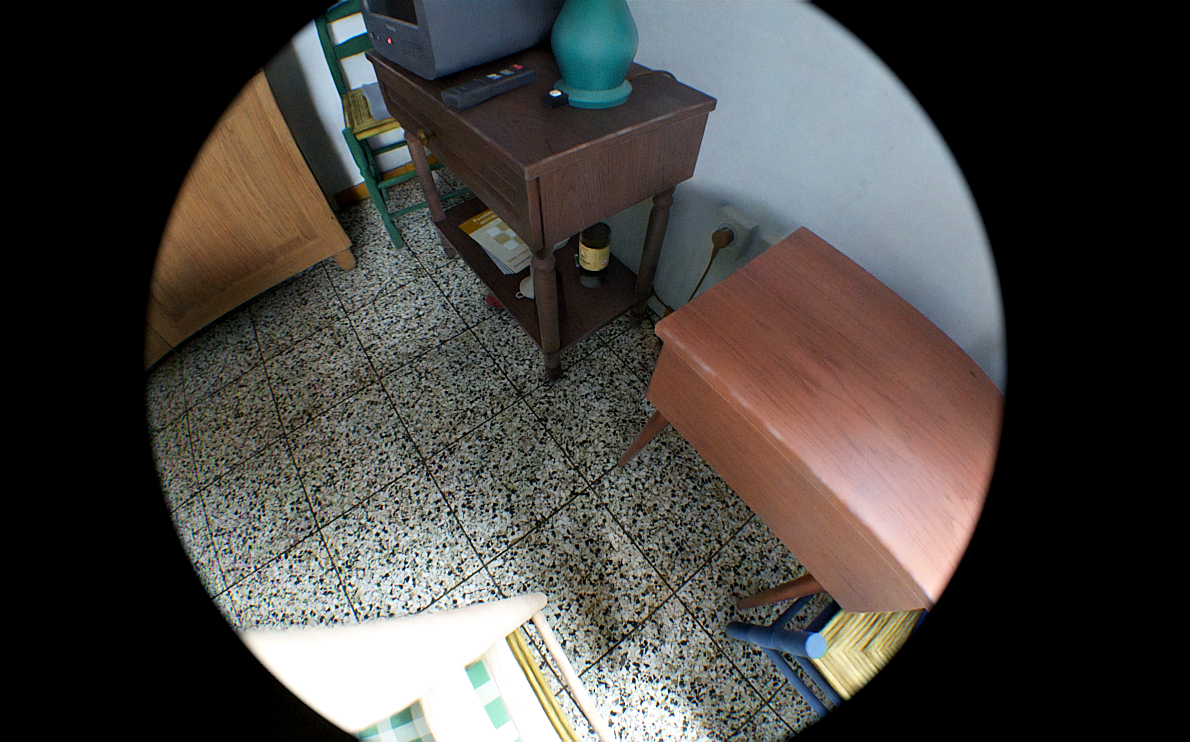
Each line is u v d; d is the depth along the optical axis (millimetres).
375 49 744
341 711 73
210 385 1068
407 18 564
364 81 1230
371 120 1029
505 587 809
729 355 423
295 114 1158
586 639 755
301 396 1053
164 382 1071
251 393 1055
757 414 385
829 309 460
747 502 524
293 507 886
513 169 506
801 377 408
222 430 990
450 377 1088
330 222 1128
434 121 678
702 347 428
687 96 603
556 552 848
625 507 901
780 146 612
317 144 1282
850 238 598
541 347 946
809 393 397
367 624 119
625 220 1087
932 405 387
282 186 966
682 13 599
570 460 963
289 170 944
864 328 444
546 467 952
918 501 332
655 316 1207
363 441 984
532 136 522
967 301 479
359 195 1520
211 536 831
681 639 752
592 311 1008
